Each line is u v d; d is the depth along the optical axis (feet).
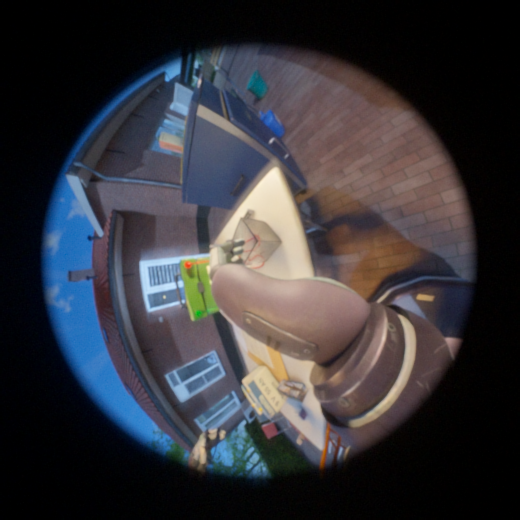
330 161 1.739
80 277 7.566
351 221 1.761
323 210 2.206
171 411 4.104
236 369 10.145
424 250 0.807
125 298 5.391
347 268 1.967
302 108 1.654
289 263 0.656
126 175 3.845
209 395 7.046
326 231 2.252
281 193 0.614
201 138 0.768
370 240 1.525
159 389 4.619
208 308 1.045
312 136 1.816
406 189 0.856
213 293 0.207
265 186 0.715
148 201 6.183
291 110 1.904
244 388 1.276
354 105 0.861
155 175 5.307
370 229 1.493
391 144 0.775
